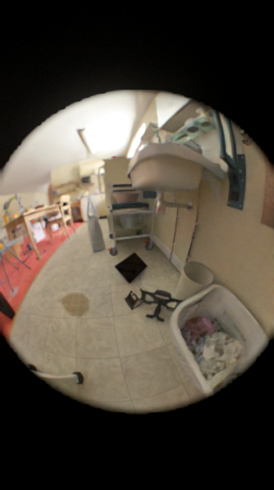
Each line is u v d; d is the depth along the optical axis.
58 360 0.165
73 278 0.731
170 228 0.903
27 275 0.647
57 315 0.408
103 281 0.730
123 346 0.331
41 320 0.326
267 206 0.092
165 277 0.766
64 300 0.523
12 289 0.376
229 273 0.348
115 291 0.650
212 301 0.362
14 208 1.576
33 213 0.760
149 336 0.380
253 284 0.201
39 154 0.650
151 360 0.264
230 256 0.341
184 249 0.739
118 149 1.833
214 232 0.429
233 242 0.316
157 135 0.489
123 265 0.715
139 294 0.631
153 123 0.399
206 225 0.478
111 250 1.012
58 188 2.246
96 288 0.663
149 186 0.374
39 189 2.783
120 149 1.847
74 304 0.514
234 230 0.300
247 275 0.239
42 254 1.088
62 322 0.378
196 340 0.290
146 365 0.242
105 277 0.770
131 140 1.406
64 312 0.443
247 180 0.149
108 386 0.128
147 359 0.270
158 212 0.534
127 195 0.862
